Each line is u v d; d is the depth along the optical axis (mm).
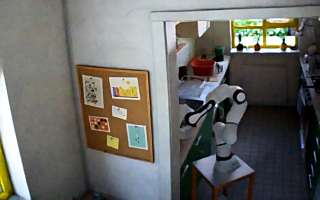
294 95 3940
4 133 1456
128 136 1672
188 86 3418
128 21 1604
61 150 1709
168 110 1516
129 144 1674
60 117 1729
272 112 3940
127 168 1718
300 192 2162
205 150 2769
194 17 1393
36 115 1554
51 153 1628
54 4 1751
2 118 1406
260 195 2302
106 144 1769
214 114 3150
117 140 1717
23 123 1464
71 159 1786
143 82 1582
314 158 2062
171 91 1535
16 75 1455
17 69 1465
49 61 1682
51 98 1673
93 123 1802
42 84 1617
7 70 1407
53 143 1652
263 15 1218
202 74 3693
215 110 3186
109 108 1724
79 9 1772
